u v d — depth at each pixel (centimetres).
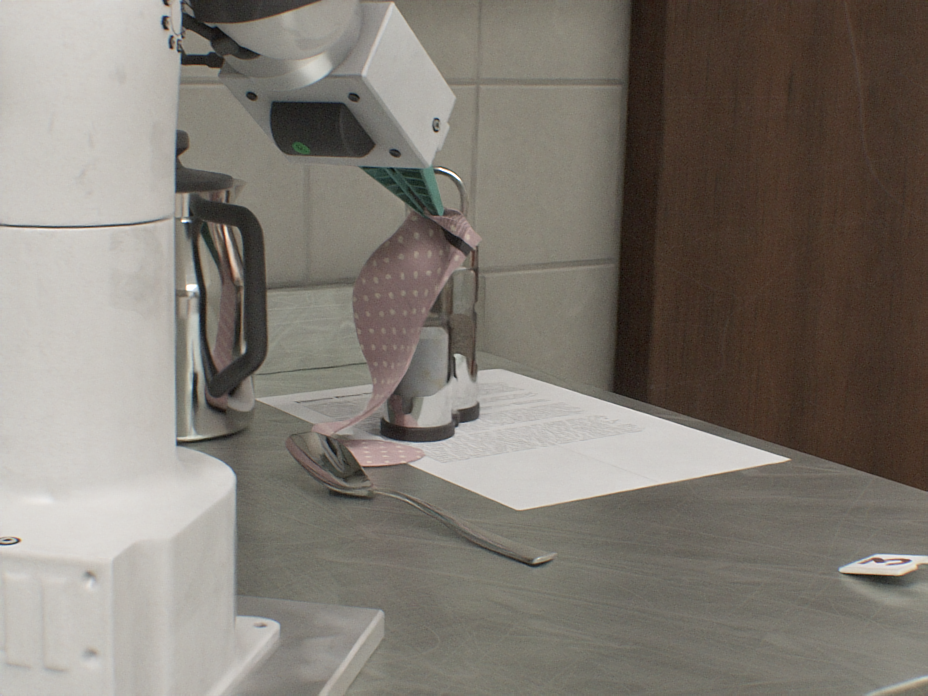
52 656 52.4
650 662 67.6
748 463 98.8
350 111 86.3
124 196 55.1
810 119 142.0
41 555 51.9
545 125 132.1
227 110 116.0
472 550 81.1
